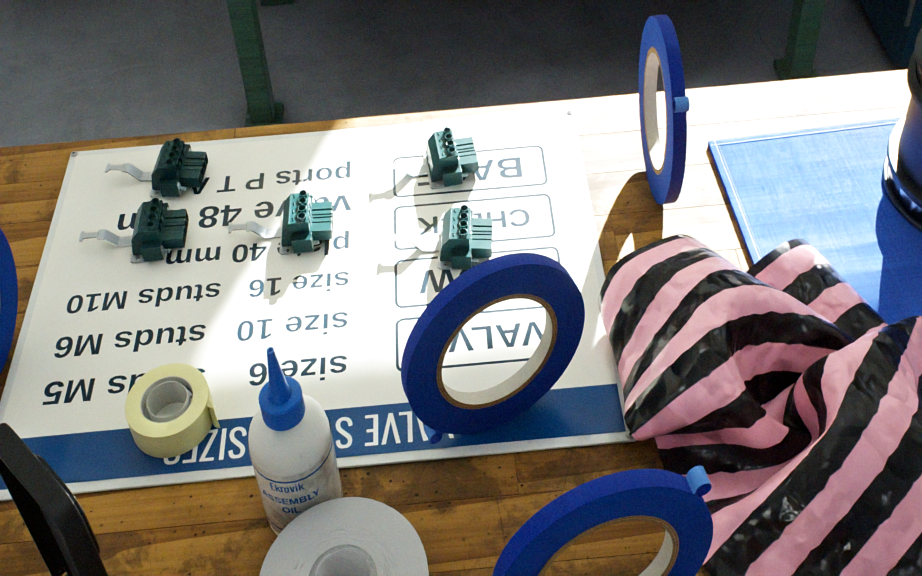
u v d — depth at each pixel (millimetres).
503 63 2448
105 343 763
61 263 817
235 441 704
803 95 915
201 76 2462
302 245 808
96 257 820
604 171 863
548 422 703
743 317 666
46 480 507
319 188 860
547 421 704
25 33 2600
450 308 618
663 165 791
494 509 665
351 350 750
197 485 686
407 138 896
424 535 656
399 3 2622
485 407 686
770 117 898
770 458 668
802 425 675
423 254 808
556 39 2499
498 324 760
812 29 2271
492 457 690
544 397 716
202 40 2554
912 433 617
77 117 2382
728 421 652
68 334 770
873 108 899
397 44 2513
